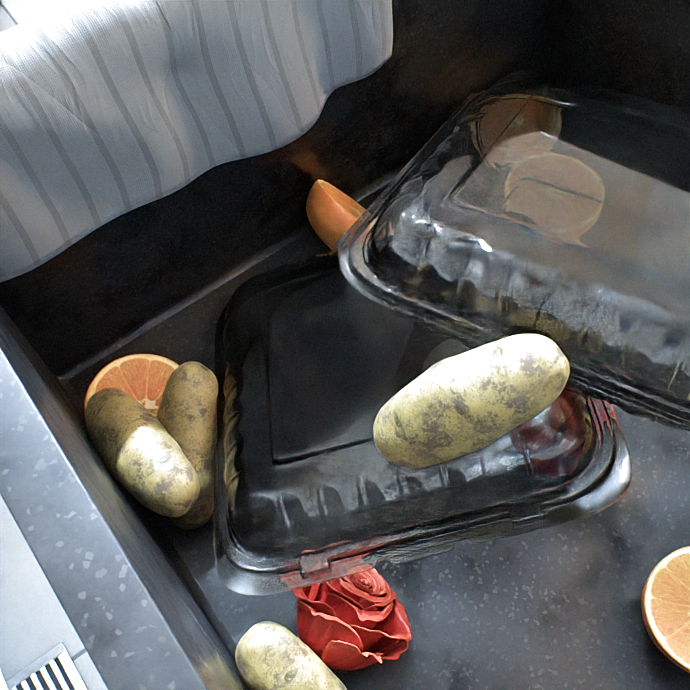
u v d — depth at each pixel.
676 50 0.561
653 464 0.533
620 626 0.487
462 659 0.481
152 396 0.526
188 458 0.486
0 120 0.391
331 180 0.609
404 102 0.595
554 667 0.478
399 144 0.630
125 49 0.408
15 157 0.414
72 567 0.277
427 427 0.377
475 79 0.629
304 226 0.627
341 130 0.573
